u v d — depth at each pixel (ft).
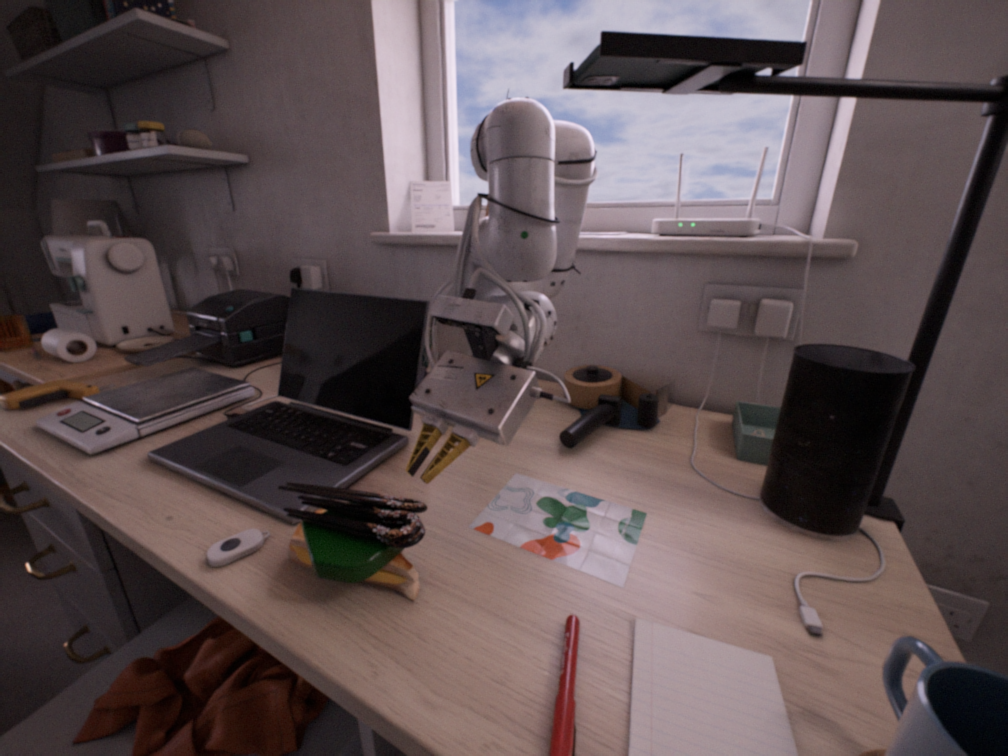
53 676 3.448
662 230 2.484
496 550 1.494
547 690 1.049
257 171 4.011
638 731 0.950
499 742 0.945
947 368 2.047
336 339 2.435
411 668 1.101
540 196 1.556
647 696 1.020
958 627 2.306
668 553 1.479
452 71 3.548
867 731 0.964
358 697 1.037
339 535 1.332
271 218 4.106
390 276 3.586
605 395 2.370
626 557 1.460
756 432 2.293
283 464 1.932
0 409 2.622
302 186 3.783
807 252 2.089
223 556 1.425
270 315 3.492
